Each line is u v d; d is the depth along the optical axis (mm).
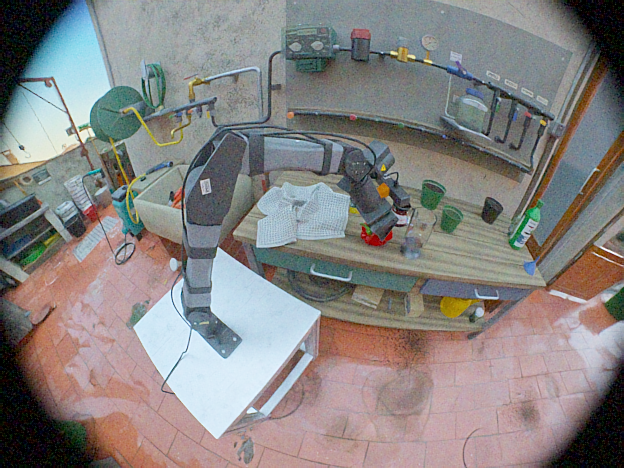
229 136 204
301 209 664
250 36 579
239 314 467
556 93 320
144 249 1291
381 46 524
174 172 1041
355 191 423
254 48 622
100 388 415
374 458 412
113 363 548
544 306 824
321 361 825
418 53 498
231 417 255
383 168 418
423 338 882
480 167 713
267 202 733
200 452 370
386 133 769
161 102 781
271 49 621
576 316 657
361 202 452
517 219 600
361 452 442
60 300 683
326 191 722
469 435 397
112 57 613
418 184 882
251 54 644
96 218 1565
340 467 390
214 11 479
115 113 645
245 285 539
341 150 325
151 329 376
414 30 434
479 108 410
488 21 293
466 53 417
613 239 1144
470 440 377
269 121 870
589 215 577
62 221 1265
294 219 637
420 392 645
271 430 524
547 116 361
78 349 505
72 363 431
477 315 727
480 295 559
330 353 859
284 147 265
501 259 535
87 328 629
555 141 428
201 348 375
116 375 505
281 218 646
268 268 1260
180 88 791
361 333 942
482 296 513
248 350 394
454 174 789
